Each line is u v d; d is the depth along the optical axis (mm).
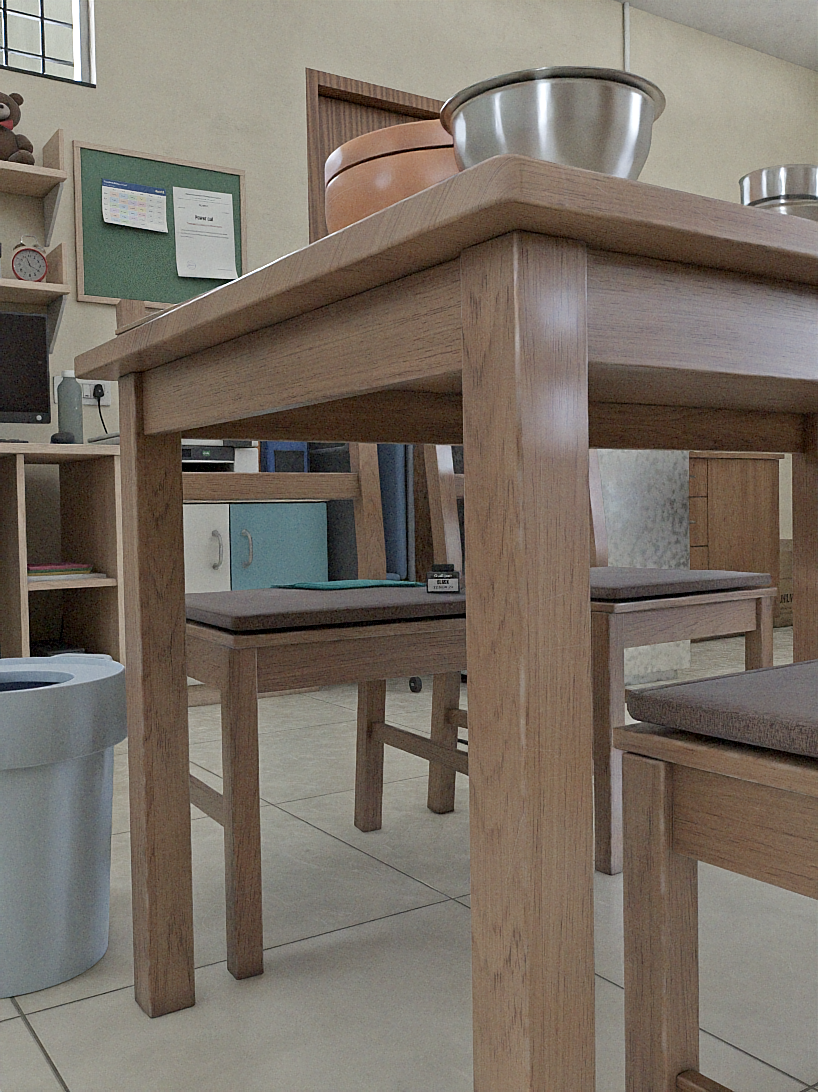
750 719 607
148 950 1159
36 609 3207
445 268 655
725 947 1324
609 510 3174
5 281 2920
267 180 3610
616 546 3191
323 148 3812
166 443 1159
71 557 3097
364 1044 1099
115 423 3332
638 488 3233
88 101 3266
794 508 1849
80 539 3011
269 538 3101
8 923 1212
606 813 1589
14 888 1211
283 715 2882
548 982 604
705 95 4824
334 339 778
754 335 710
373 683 1788
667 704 659
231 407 941
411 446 3201
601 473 3155
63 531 3163
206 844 1772
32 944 1226
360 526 1787
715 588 1722
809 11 4627
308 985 1238
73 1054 1089
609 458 3170
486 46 4121
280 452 3171
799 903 1466
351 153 765
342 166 775
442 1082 1024
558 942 608
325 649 1314
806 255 661
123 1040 1116
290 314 824
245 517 3057
